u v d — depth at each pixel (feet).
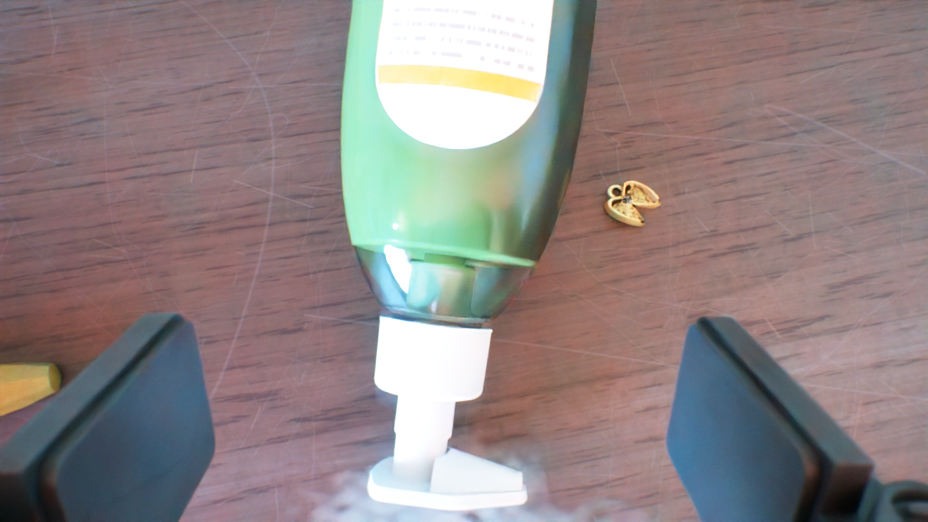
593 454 0.602
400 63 0.471
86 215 0.651
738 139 0.695
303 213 0.658
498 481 0.526
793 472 0.233
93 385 0.248
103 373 0.257
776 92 0.713
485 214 0.469
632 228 0.664
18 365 0.570
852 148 0.696
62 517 0.214
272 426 0.601
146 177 0.664
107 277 0.635
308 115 0.689
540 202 0.495
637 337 0.633
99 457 0.234
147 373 0.271
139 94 0.690
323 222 0.656
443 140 0.459
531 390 0.616
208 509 0.580
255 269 0.641
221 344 0.620
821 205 0.677
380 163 0.475
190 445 0.317
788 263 0.659
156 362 0.279
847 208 0.677
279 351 0.620
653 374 0.624
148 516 0.273
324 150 0.678
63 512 0.213
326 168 0.673
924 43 0.735
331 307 0.633
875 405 0.622
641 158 0.686
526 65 0.471
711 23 0.735
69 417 0.228
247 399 0.607
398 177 0.468
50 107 0.683
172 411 0.296
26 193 0.656
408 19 0.472
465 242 0.471
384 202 0.476
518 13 0.471
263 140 0.679
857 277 0.657
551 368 0.623
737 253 0.660
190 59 0.703
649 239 0.661
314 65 0.705
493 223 0.473
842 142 0.698
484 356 0.532
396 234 0.476
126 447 0.254
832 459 0.219
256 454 0.593
